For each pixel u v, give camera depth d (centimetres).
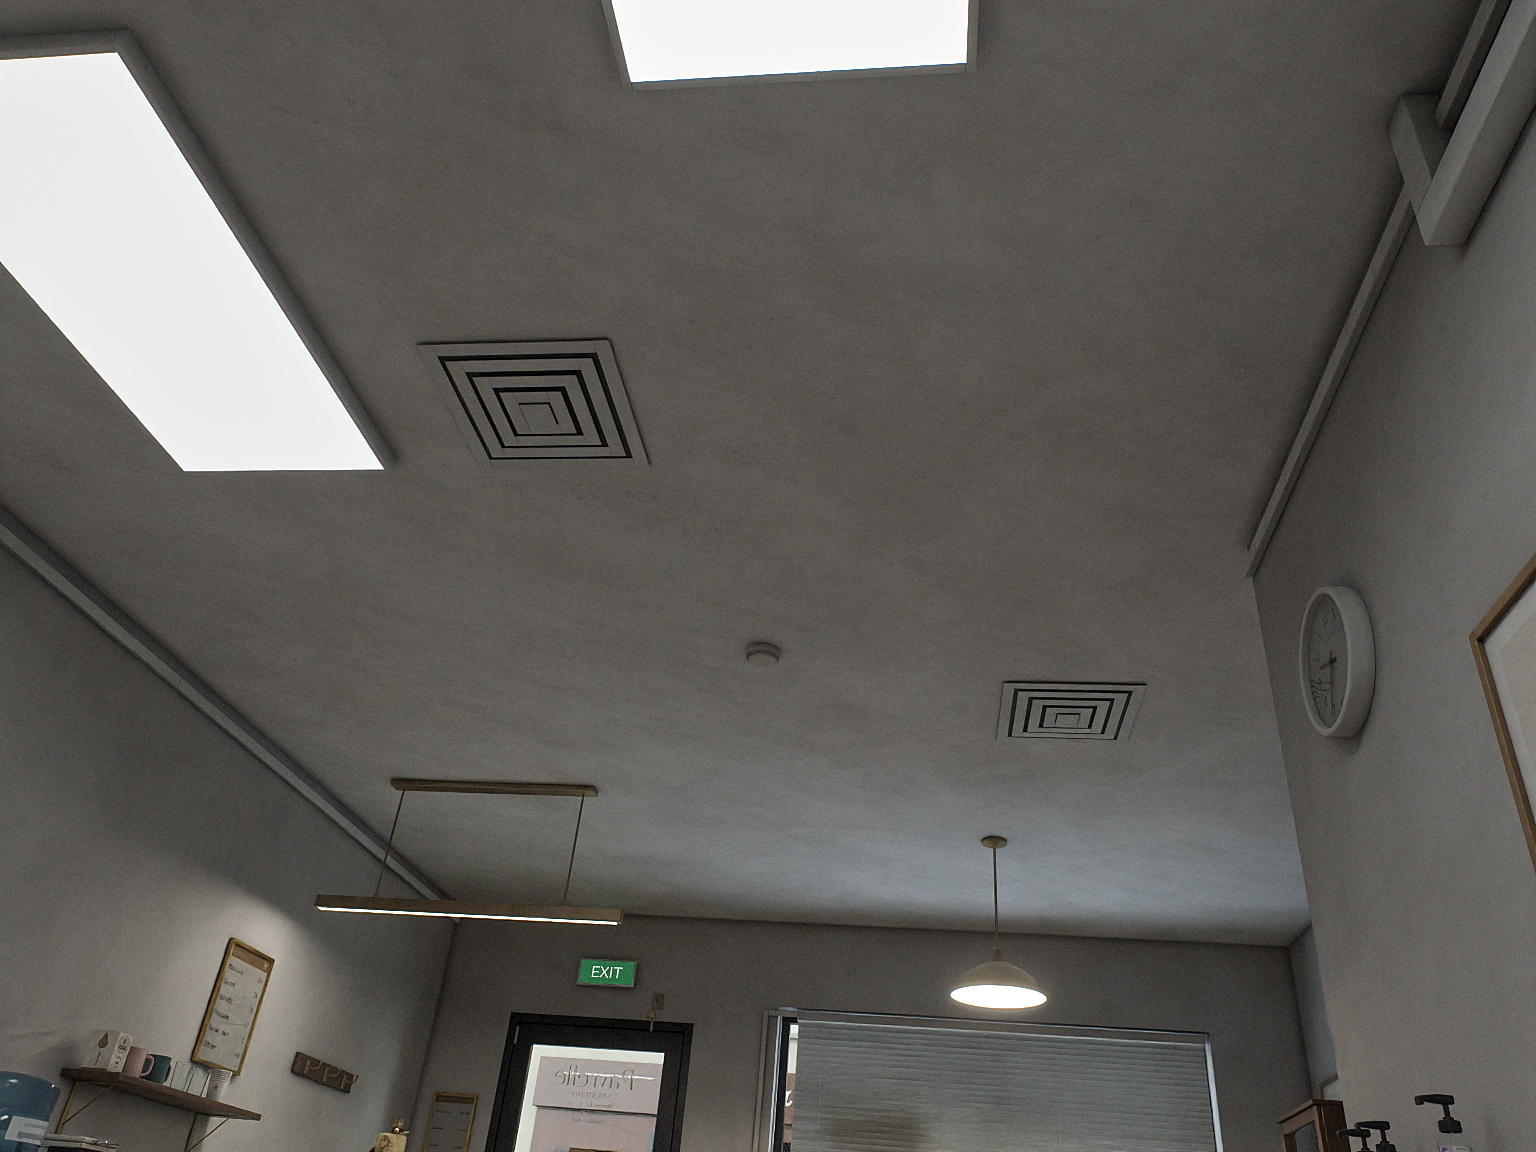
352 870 535.2
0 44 199.5
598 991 623.4
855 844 516.4
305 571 349.7
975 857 518.1
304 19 193.4
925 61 186.0
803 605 342.8
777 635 359.6
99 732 371.2
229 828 440.7
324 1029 511.1
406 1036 591.8
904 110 198.8
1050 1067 580.5
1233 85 189.8
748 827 508.9
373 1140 557.1
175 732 408.7
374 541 331.9
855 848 520.9
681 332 249.3
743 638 363.0
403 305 249.2
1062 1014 589.6
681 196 218.3
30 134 213.0
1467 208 172.6
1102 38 184.8
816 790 465.7
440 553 334.5
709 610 349.9
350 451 288.6
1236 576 311.3
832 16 180.8
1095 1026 587.1
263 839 463.3
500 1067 608.0
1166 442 267.0
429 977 618.7
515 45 194.3
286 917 480.3
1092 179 207.6
